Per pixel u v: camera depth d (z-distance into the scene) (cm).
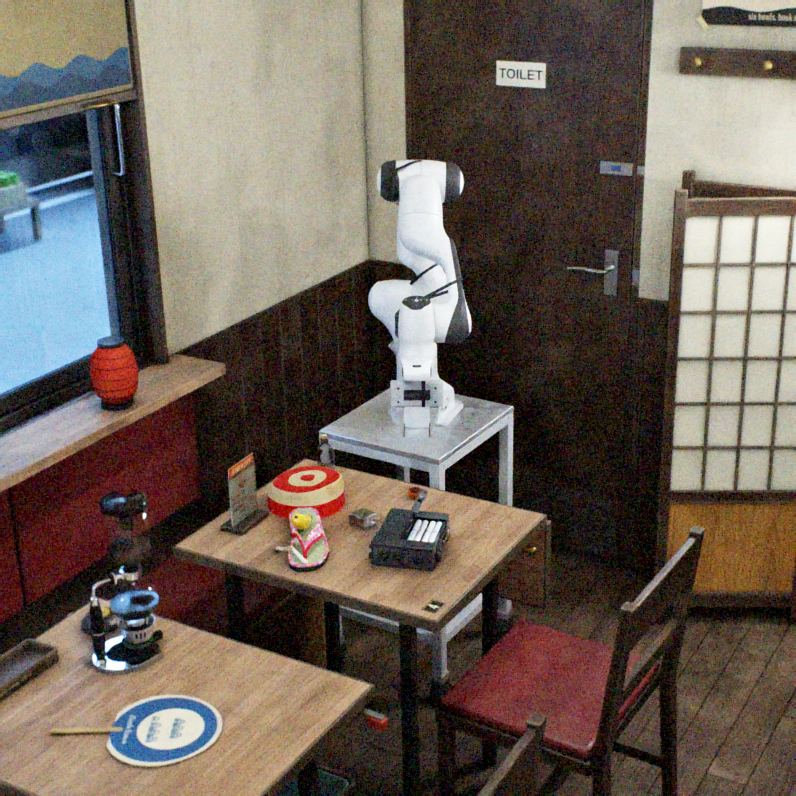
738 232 361.8
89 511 337.9
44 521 324.4
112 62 323.3
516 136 406.0
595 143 394.0
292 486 323.1
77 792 229.6
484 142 412.1
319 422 437.9
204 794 228.1
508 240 419.1
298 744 240.1
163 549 366.5
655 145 385.0
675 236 361.7
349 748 353.0
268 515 323.3
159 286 350.5
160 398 336.7
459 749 351.6
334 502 322.6
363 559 302.1
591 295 410.9
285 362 414.4
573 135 396.6
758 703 368.3
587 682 300.6
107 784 231.3
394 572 296.4
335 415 446.1
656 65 377.3
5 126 296.5
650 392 411.6
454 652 393.9
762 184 373.3
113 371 323.4
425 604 283.5
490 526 315.6
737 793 333.9
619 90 385.0
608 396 419.5
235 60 368.2
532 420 436.6
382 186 337.5
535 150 404.4
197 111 357.7
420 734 357.9
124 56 326.6
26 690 257.9
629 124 386.9
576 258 409.3
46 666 263.7
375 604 284.0
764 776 339.8
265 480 415.9
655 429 415.0
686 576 290.7
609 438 424.3
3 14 292.2
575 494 437.5
